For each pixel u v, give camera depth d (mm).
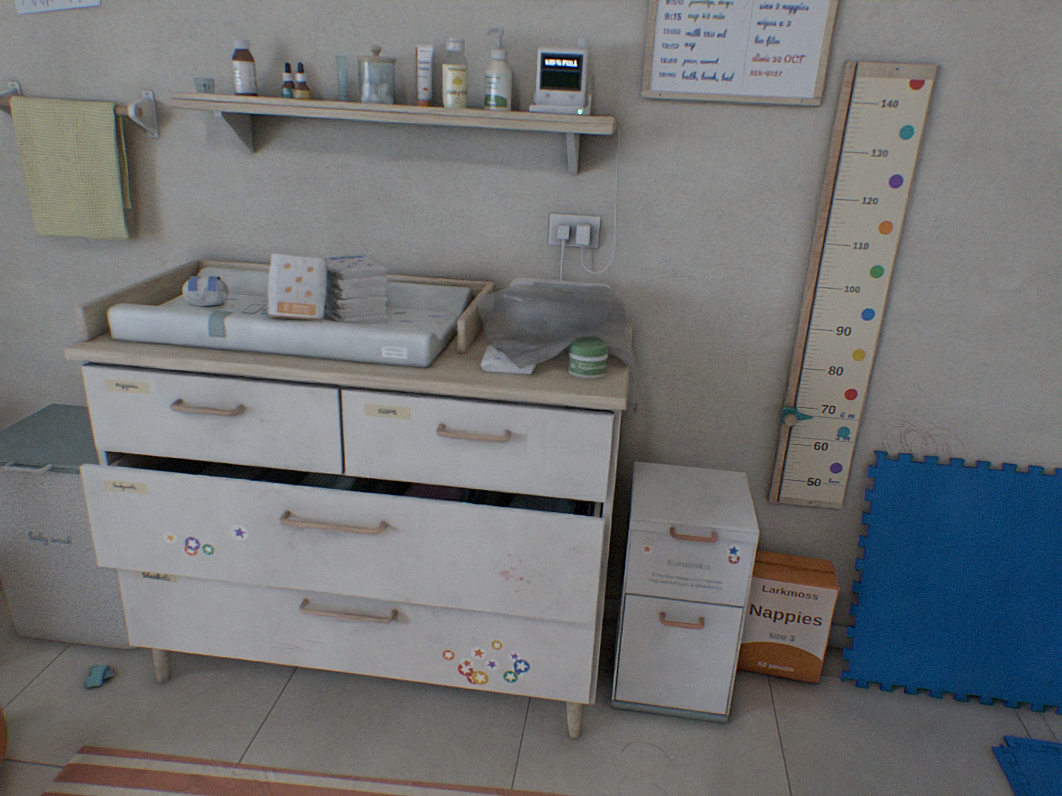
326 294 1767
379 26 1807
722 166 1818
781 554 2101
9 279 2161
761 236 1863
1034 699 2040
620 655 1917
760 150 1796
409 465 1622
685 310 1950
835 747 1898
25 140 1932
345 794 1709
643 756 1844
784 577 2004
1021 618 2019
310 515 1631
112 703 1925
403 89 1849
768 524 2131
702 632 1863
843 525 2103
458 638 1765
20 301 2181
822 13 1676
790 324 1929
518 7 1755
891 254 1825
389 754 1816
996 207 1776
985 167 1750
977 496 1994
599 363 1579
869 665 2078
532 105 1717
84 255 2107
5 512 1969
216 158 1966
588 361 1571
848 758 1869
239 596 1801
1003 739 1951
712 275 1911
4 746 1738
